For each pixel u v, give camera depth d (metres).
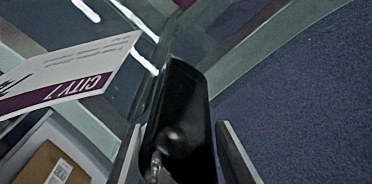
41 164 1.340
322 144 1.298
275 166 1.380
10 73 0.215
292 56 1.200
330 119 1.256
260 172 1.408
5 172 1.491
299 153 1.334
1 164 1.551
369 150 1.262
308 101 1.250
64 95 0.136
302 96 1.249
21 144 1.537
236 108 1.334
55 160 1.379
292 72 1.223
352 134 1.257
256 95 1.292
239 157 0.107
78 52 0.209
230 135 0.123
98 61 0.171
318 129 1.281
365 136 1.248
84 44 0.230
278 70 1.232
